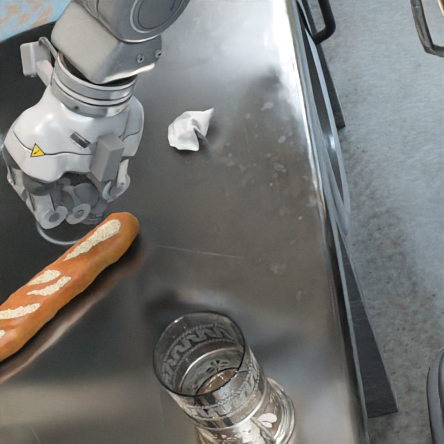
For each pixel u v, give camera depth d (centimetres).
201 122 96.0
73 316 90.3
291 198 90.7
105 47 68.7
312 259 86.6
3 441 85.2
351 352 81.6
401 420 173.6
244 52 102.1
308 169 91.9
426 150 203.1
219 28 105.0
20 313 89.0
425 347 179.9
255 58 101.2
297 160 92.8
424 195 197.5
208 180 94.4
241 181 93.3
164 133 99.1
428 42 67.8
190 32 105.9
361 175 204.3
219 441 75.3
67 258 91.0
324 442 77.3
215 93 100.1
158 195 95.1
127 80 72.1
